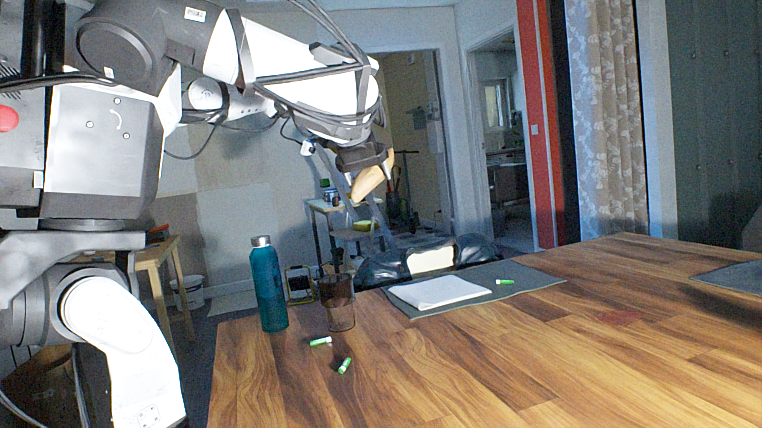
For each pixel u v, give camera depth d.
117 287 0.673
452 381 0.743
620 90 2.713
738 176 3.230
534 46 3.724
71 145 0.606
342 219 4.651
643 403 0.612
